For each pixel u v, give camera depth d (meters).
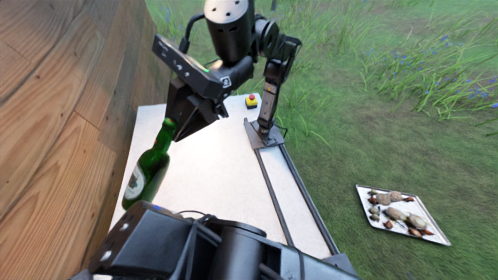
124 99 0.972
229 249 0.158
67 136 0.584
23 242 0.450
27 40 0.555
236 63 0.277
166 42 0.227
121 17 1.239
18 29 0.545
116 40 1.065
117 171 0.785
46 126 0.528
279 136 0.867
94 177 0.651
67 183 0.553
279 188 0.718
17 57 0.515
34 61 0.550
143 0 1.968
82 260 0.580
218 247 0.169
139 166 0.293
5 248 0.426
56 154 0.541
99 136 0.718
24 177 0.460
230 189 0.705
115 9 1.172
